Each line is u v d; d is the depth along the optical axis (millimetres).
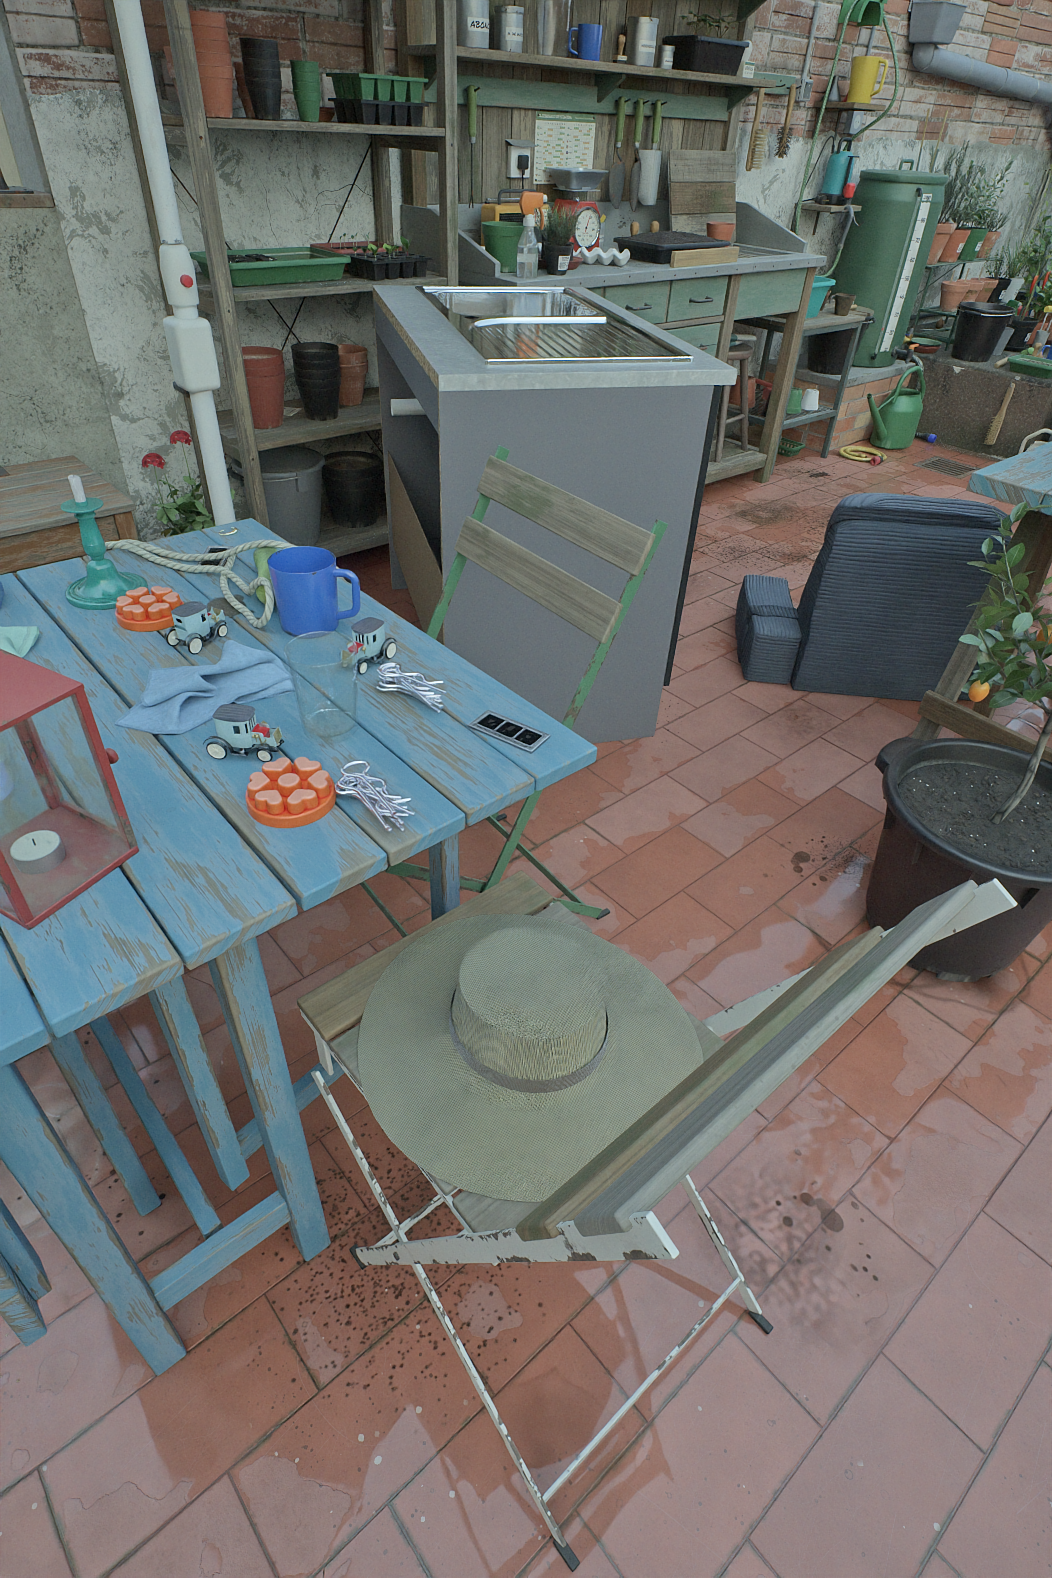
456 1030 857
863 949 706
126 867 723
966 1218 1244
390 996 935
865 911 1728
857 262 3977
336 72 2378
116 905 688
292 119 2319
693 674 2447
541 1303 1129
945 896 643
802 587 2949
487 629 1862
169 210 1279
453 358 1616
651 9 2859
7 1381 1037
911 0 3672
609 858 1820
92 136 2089
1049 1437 1037
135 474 2553
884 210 3815
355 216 2595
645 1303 1136
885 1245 1209
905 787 1572
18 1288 728
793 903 1738
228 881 715
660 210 3303
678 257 2790
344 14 2317
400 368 1953
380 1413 1028
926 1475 1003
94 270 2230
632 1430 1025
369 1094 844
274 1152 966
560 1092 830
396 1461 992
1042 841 1469
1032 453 1719
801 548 3225
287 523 2638
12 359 2213
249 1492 964
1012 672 1261
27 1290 764
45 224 2119
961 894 627
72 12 1958
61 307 2227
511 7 2434
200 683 903
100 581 1089
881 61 3470
